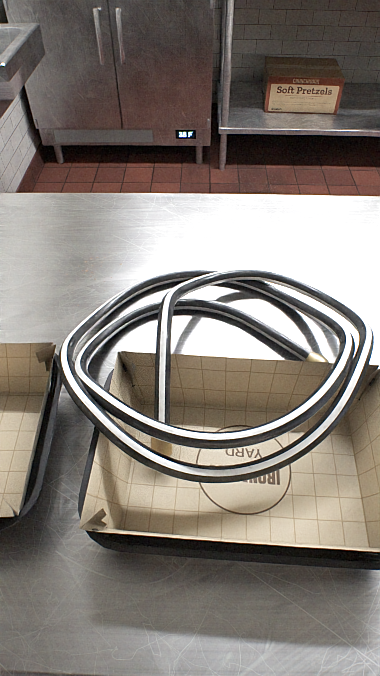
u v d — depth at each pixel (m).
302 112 2.415
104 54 2.033
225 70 2.100
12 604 0.328
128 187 2.400
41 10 1.904
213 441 0.340
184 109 2.231
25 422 0.422
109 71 2.098
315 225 0.625
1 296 0.537
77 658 0.307
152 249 0.592
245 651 0.310
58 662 0.305
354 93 2.603
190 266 0.570
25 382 0.438
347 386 0.368
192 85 2.141
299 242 0.601
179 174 2.483
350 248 0.593
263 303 0.528
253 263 0.573
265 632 0.317
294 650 0.310
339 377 0.367
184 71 2.092
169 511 0.369
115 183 2.426
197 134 2.380
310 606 0.327
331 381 0.363
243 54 2.640
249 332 0.499
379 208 0.652
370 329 0.420
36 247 0.596
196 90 2.159
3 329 0.503
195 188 2.391
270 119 2.374
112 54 2.040
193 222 0.630
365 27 2.508
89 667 0.303
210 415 0.427
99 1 1.877
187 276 0.543
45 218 0.637
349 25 2.504
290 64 2.391
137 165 2.547
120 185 2.413
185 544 0.353
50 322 0.510
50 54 2.042
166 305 0.423
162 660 0.306
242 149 2.663
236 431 0.346
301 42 2.580
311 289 0.509
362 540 0.352
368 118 2.389
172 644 0.312
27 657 0.307
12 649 0.310
